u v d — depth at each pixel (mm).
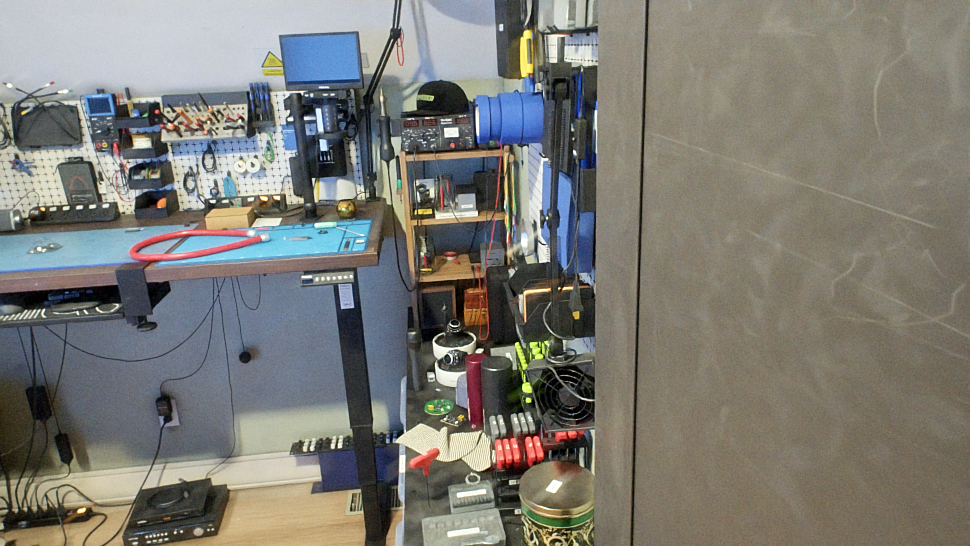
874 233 356
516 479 1466
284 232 2058
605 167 777
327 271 1833
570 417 1215
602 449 893
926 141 317
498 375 1645
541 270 1437
